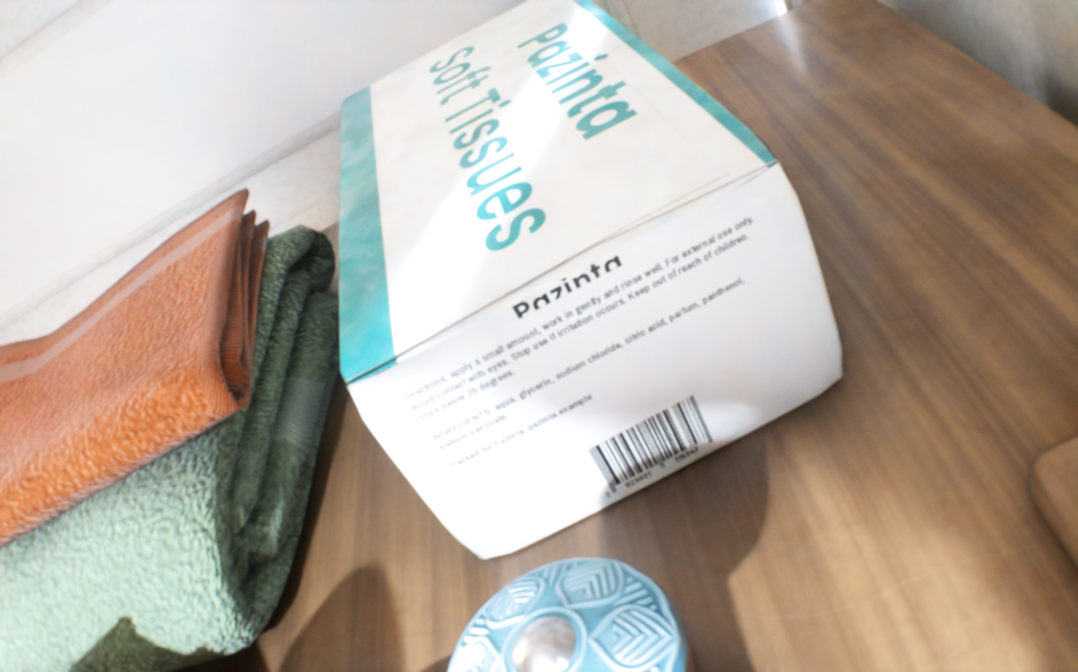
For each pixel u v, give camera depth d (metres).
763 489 0.218
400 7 0.606
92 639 0.246
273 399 0.307
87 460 0.255
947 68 0.329
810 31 0.406
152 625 0.239
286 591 0.265
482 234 0.227
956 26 0.378
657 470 0.232
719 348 0.215
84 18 0.568
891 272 0.256
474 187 0.251
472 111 0.300
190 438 0.264
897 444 0.209
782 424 0.231
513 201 0.234
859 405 0.224
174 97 0.612
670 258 0.199
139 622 0.240
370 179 0.293
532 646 0.143
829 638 0.179
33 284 0.670
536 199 0.229
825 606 0.185
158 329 0.299
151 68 0.597
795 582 0.193
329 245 0.406
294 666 0.239
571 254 0.201
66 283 0.681
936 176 0.281
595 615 0.148
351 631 0.241
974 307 0.230
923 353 0.227
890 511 0.196
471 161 0.267
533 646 0.143
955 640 0.165
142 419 0.254
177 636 0.237
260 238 0.362
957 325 0.228
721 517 0.217
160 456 0.264
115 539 0.252
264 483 0.284
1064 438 0.187
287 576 0.263
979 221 0.255
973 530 0.181
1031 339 0.213
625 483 0.232
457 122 0.298
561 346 0.205
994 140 0.281
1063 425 0.189
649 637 0.142
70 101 0.598
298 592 0.263
